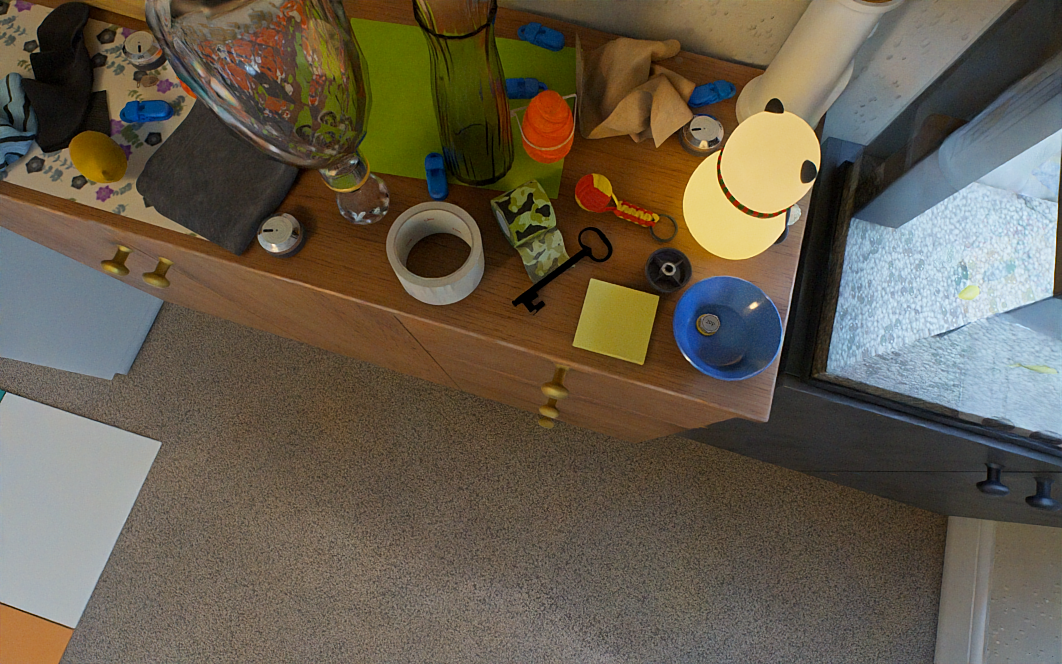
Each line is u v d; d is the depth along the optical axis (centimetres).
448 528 125.5
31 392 133.9
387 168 59.5
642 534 125.1
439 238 57.4
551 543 124.6
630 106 55.3
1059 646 94.7
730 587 122.1
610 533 125.1
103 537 124.7
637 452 129.8
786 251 56.9
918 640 119.3
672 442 130.4
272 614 120.9
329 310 70.4
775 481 128.0
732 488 127.6
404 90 62.1
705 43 63.7
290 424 131.7
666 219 57.9
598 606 121.2
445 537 125.0
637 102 55.4
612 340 53.5
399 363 104.4
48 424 131.4
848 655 118.5
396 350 88.0
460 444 130.4
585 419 101.3
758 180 44.8
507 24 64.5
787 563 123.4
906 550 124.0
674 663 118.2
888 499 126.9
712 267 56.4
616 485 127.9
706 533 125.1
